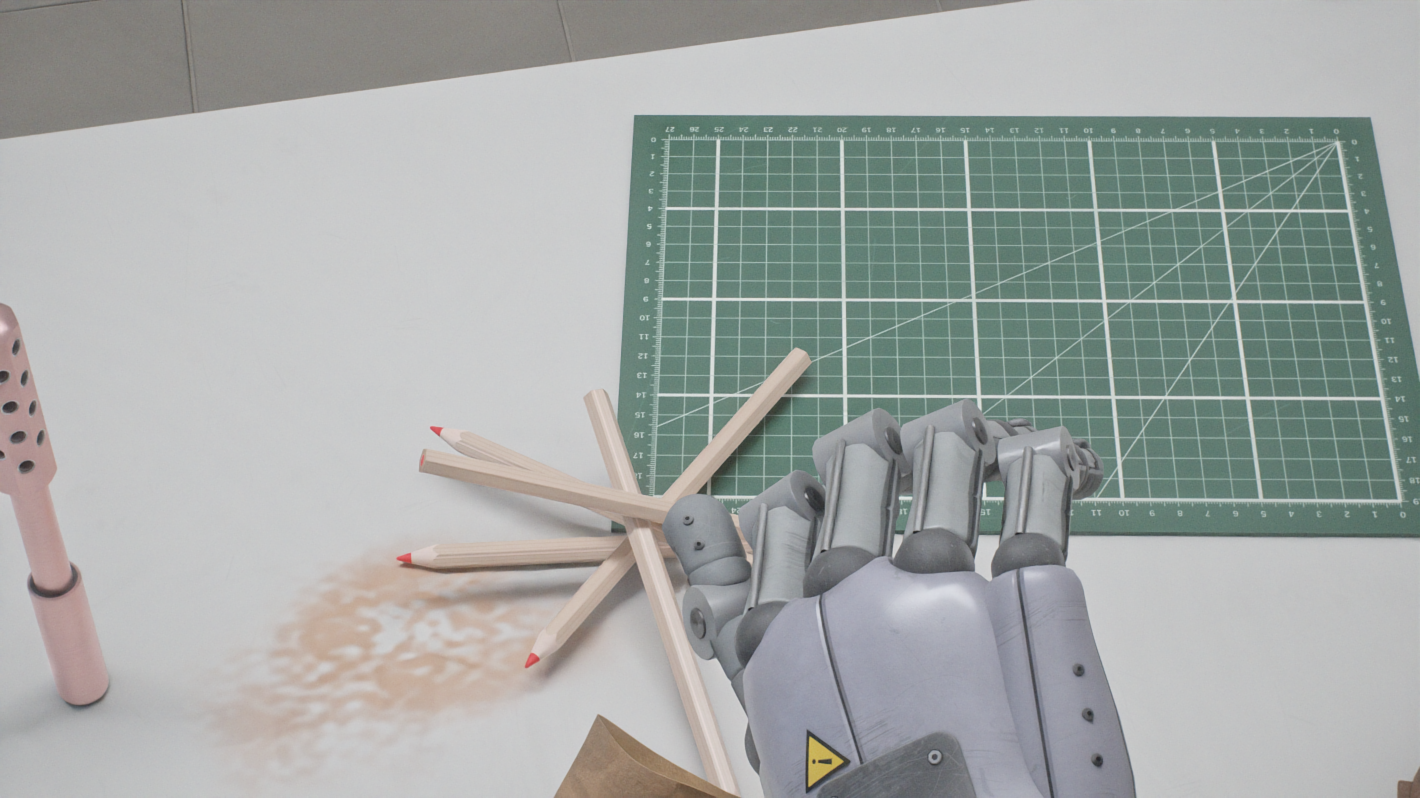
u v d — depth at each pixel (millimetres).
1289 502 1095
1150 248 1184
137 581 1082
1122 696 1041
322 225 1202
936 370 1142
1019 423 690
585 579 1079
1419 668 1047
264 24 2444
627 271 1179
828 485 654
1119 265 1177
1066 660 595
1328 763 1021
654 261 1183
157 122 1244
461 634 1063
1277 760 1022
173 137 1238
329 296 1176
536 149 1230
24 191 1218
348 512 1102
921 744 594
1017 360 1144
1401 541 1086
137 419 1134
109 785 1022
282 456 1121
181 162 1228
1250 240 1186
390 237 1197
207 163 1227
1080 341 1151
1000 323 1158
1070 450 636
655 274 1178
